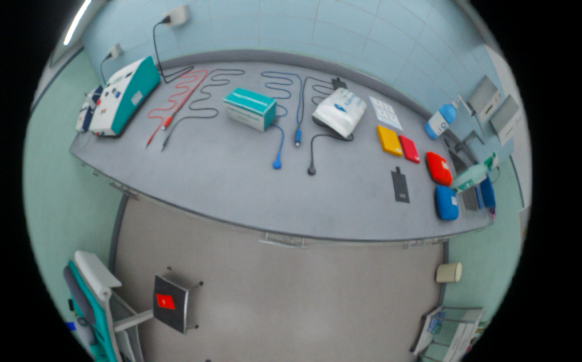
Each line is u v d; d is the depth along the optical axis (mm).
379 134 351
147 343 387
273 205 256
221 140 307
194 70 460
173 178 261
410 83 387
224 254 975
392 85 441
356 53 385
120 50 283
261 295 864
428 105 421
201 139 306
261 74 434
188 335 601
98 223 599
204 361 480
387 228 246
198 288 829
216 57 471
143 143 294
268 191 266
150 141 295
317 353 614
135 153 280
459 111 314
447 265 719
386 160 320
